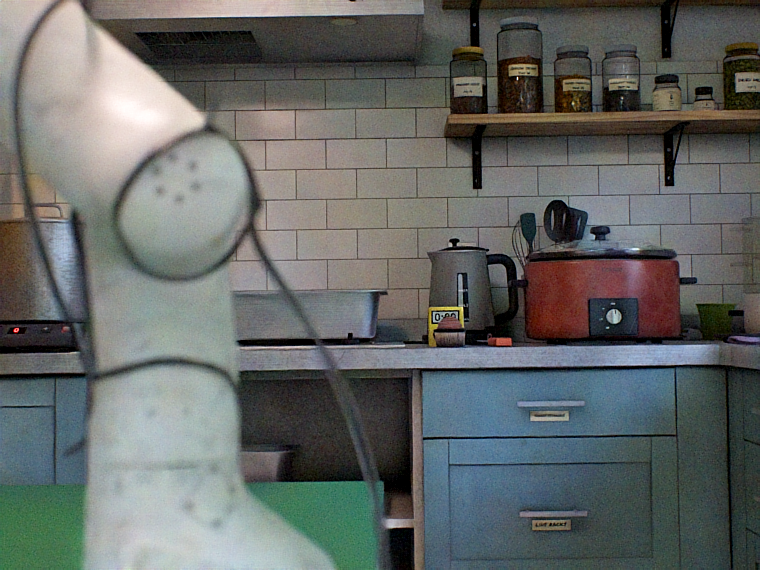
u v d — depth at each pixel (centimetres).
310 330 80.0
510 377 233.1
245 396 291.2
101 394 84.5
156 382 83.2
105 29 260.0
